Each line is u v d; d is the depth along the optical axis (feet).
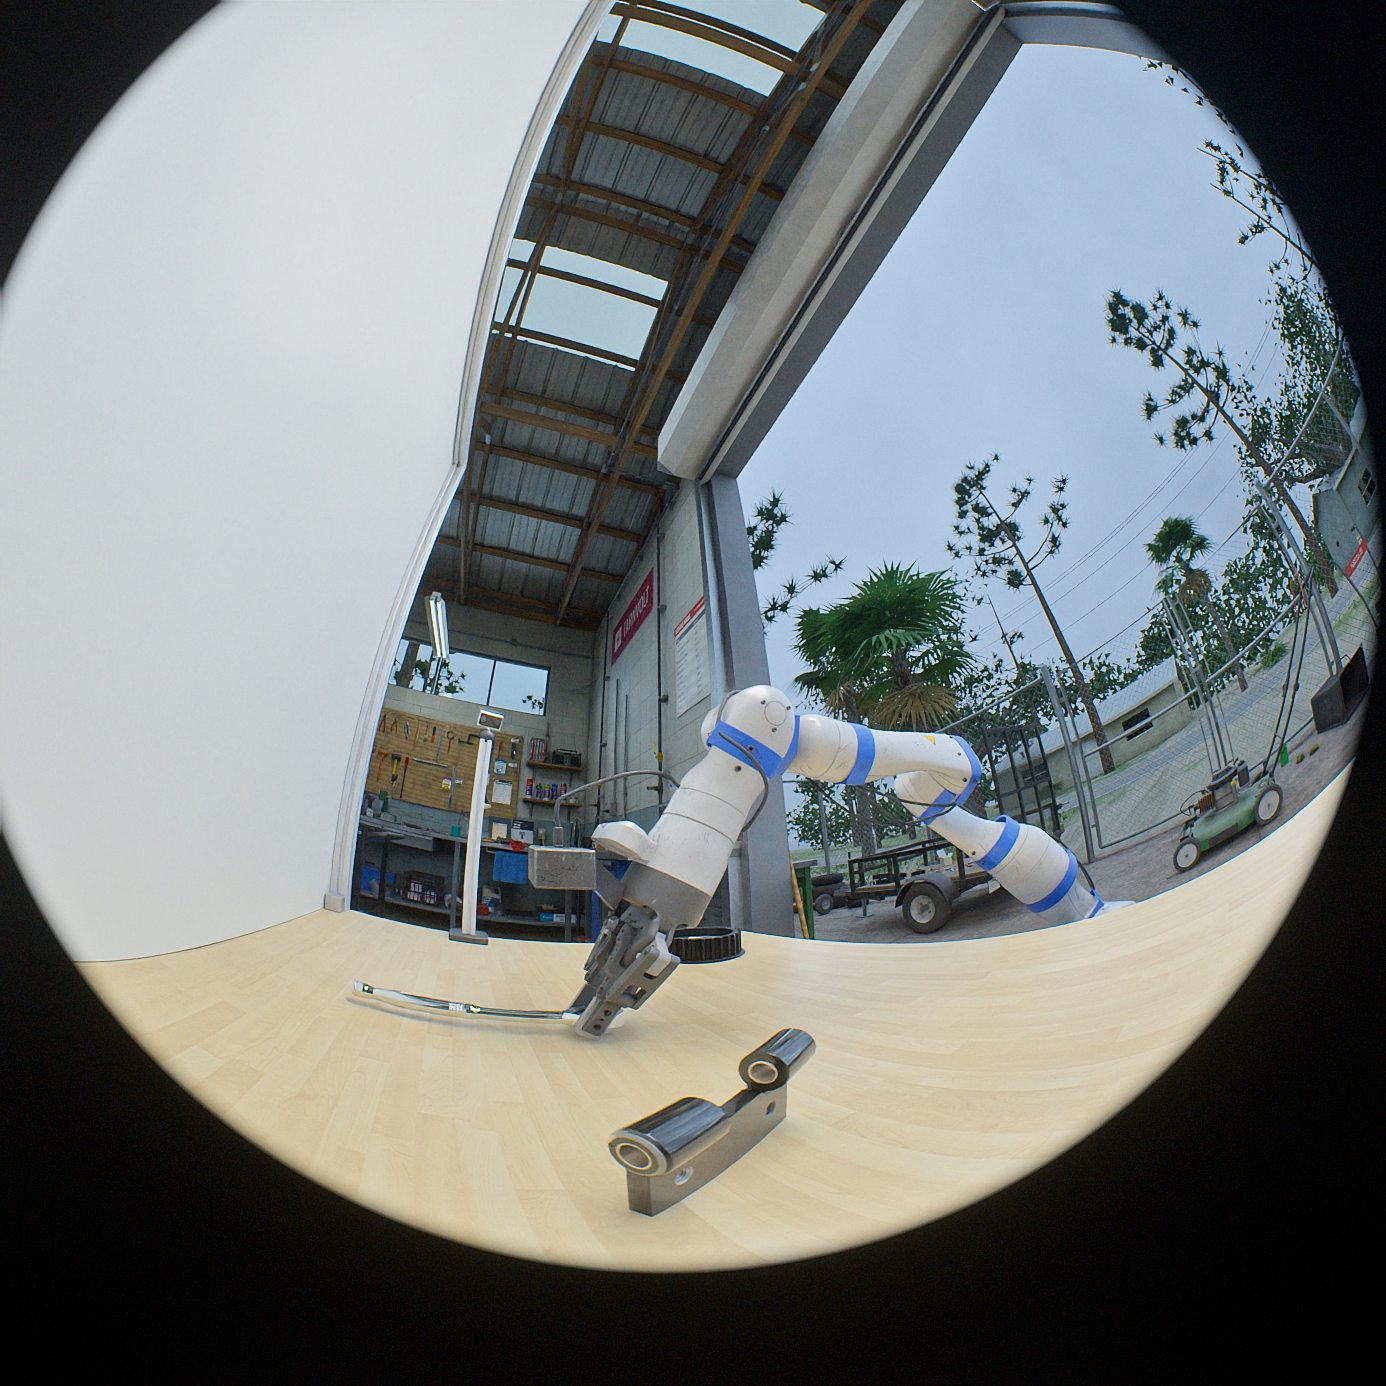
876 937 7.221
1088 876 0.982
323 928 0.937
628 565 17.619
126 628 0.344
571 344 12.481
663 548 11.782
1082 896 0.937
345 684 1.707
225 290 0.409
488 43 0.608
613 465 15.246
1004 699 10.588
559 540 16.551
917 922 6.658
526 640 16.746
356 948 0.879
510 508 15.372
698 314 12.426
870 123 3.765
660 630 10.512
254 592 0.838
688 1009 0.858
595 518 13.106
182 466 0.465
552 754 14.263
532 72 1.020
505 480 14.866
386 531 2.001
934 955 0.913
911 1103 0.200
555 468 14.776
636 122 7.531
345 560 1.509
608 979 0.733
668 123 7.526
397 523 2.171
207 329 0.410
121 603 0.331
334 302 0.828
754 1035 0.633
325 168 0.476
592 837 1.079
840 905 12.598
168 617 0.477
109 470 0.266
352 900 2.770
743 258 11.579
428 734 13.023
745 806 1.119
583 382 13.352
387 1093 0.197
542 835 12.192
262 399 0.684
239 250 0.389
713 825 1.041
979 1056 0.251
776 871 4.928
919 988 0.685
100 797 0.188
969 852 1.283
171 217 0.183
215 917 0.418
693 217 10.400
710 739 1.210
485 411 10.232
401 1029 0.451
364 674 2.010
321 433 1.044
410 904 8.092
